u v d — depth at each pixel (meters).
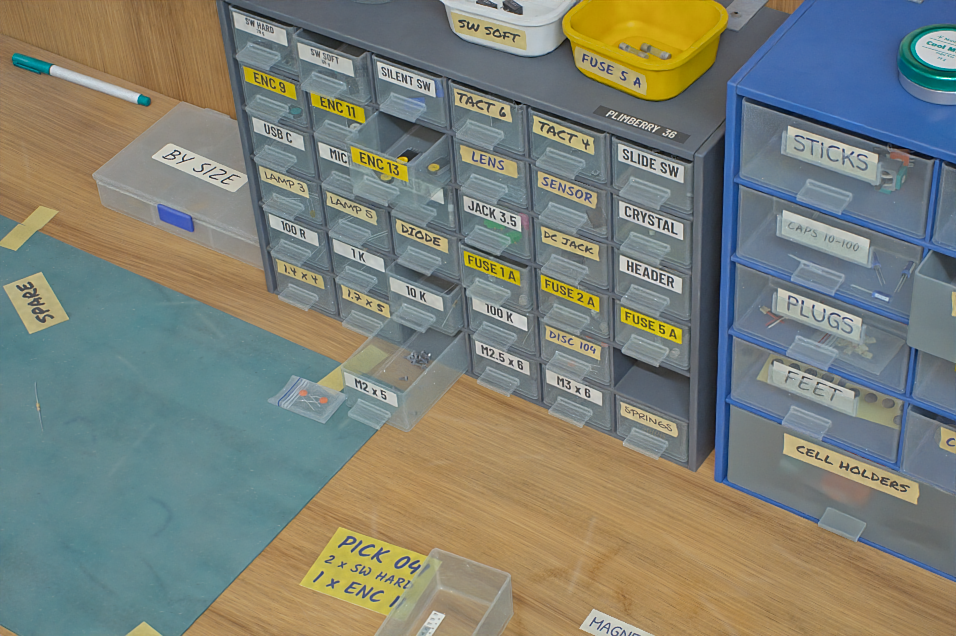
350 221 1.316
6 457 1.285
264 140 1.319
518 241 1.222
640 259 1.202
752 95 1.018
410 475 1.253
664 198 1.116
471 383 1.314
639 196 1.118
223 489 1.251
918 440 1.143
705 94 1.109
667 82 1.090
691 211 1.105
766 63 1.033
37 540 1.227
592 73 1.117
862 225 1.030
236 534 1.221
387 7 1.198
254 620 1.170
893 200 1.041
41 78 1.622
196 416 1.303
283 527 1.223
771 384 1.186
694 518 1.210
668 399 1.228
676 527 1.206
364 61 1.239
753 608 1.154
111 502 1.248
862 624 1.140
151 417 1.305
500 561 1.194
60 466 1.275
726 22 1.103
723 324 1.138
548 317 1.231
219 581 1.193
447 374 1.322
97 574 1.203
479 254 1.267
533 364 1.320
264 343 1.354
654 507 1.219
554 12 1.121
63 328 1.379
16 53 1.635
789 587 1.164
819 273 1.081
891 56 1.031
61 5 1.608
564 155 1.152
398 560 1.199
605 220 1.162
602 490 1.233
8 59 1.646
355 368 1.330
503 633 1.151
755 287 1.156
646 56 1.132
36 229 1.465
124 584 1.195
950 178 1.005
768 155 1.077
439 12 1.190
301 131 1.327
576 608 1.162
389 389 1.311
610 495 1.229
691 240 1.151
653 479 1.237
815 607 1.152
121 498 1.250
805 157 1.024
